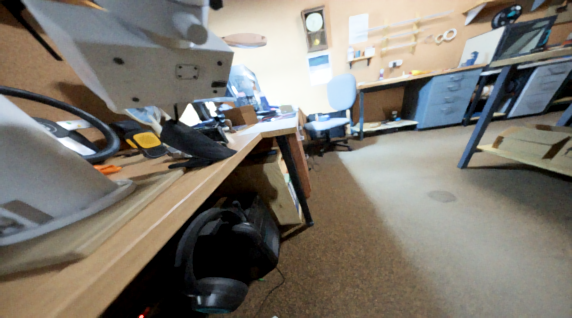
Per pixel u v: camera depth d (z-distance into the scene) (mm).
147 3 107
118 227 149
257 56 2079
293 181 714
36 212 148
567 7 1746
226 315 592
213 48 174
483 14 1806
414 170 1295
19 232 142
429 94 1872
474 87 1809
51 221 151
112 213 163
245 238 373
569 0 1713
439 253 667
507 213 787
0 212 134
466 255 642
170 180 234
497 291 525
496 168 1136
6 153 134
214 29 1920
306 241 836
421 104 2026
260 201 706
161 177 245
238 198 641
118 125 661
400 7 1782
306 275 676
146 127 936
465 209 852
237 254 665
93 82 144
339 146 2183
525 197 858
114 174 352
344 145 1935
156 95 181
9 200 139
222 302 225
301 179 1086
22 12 579
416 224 817
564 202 789
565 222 697
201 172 264
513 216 766
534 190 892
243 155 377
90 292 101
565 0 1692
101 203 173
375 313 526
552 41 1943
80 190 171
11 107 146
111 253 122
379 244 750
